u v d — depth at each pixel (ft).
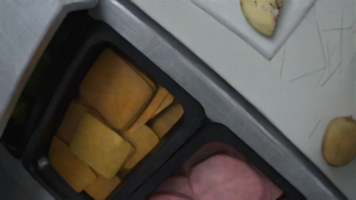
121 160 1.383
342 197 1.086
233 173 1.240
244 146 1.058
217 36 1.008
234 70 1.033
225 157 1.224
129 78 1.216
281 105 1.023
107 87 1.262
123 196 1.332
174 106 1.275
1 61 0.906
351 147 0.848
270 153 1.048
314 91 0.966
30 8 0.839
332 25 0.867
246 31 0.971
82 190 1.639
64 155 1.534
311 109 0.991
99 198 1.562
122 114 1.287
